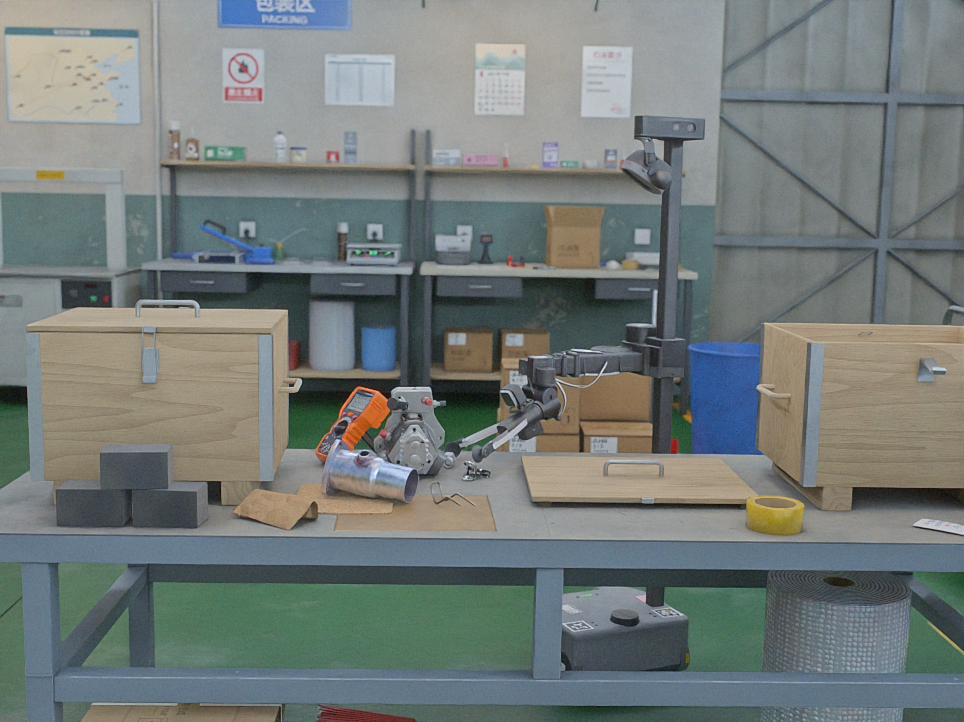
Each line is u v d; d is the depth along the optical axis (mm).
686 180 7066
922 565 2088
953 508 2327
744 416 5026
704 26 6942
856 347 2244
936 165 7414
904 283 7508
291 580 2753
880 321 7491
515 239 7090
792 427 2357
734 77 7305
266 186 7008
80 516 2083
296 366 6811
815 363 2245
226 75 6909
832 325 2590
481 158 6762
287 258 7071
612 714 2717
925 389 2259
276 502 2141
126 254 7043
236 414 2220
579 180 7050
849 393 2256
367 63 6919
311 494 2328
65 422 2197
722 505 2316
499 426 2685
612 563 2073
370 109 6960
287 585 3576
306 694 2099
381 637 3166
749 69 7301
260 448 2232
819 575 2515
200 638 3135
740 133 7355
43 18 6840
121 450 2081
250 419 2223
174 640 3118
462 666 2980
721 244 7397
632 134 7020
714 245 7433
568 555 2069
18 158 6948
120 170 6529
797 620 2385
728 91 7265
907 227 7427
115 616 2479
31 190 6976
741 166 7384
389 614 3343
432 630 3225
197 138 6958
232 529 2086
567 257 6582
